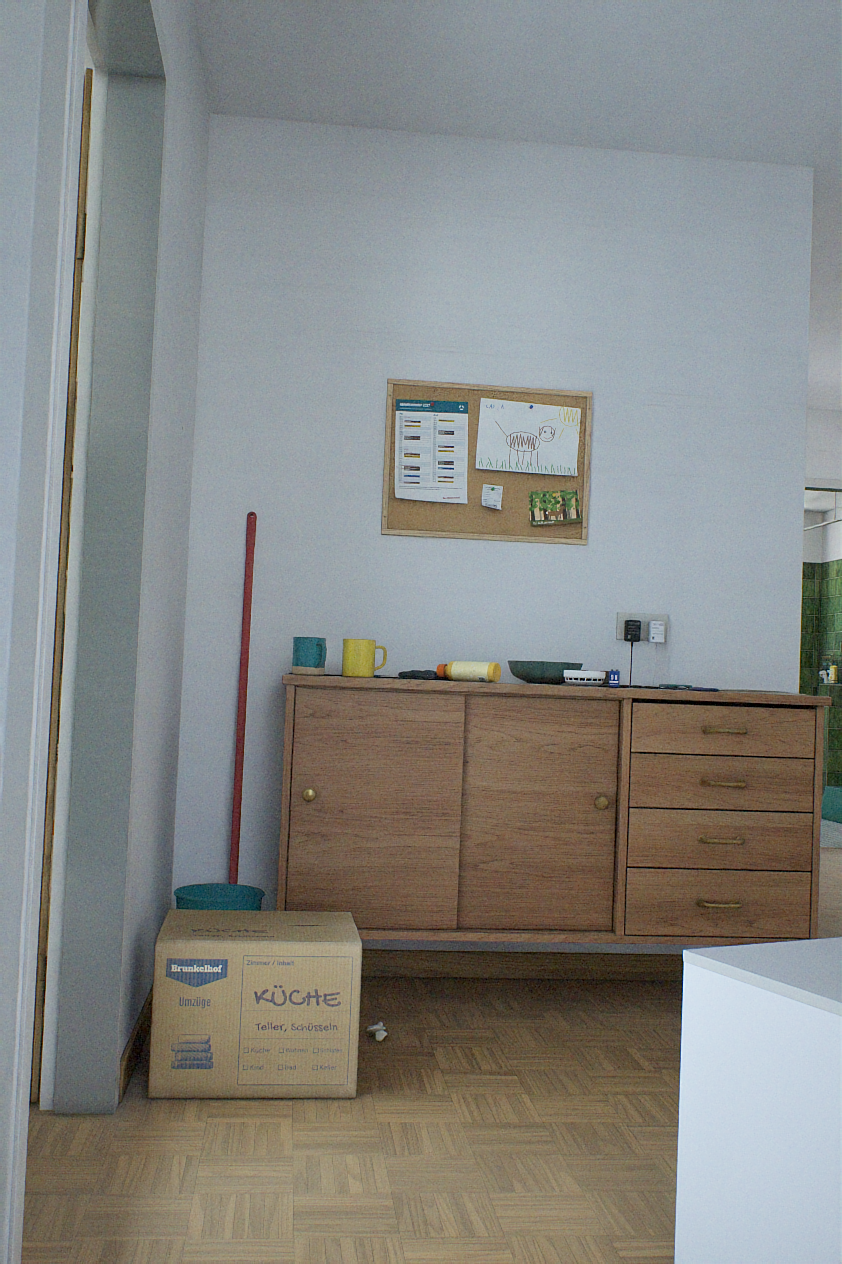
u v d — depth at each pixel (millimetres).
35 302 888
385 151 3565
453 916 3051
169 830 3271
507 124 3507
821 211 4045
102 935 2329
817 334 5426
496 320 3583
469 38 3046
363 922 3026
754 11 2873
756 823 3135
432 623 3529
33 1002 1485
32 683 937
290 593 3488
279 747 3468
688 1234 1711
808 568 10654
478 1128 2322
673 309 3643
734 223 3674
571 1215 1958
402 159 3570
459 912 3075
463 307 3574
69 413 2398
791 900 3137
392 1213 1938
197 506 3468
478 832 3087
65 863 2346
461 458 3543
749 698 3128
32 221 869
